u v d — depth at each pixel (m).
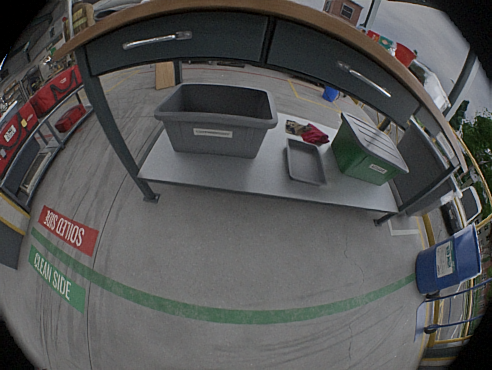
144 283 0.581
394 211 0.719
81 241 0.588
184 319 0.528
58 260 0.463
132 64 0.233
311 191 0.693
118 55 0.187
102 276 0.533
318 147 0.886
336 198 0.694
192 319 0.535
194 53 0.222
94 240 0.618
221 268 0.687
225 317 0.562
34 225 0.473
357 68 0.197
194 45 0.206
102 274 0.539
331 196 0.696
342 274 0.717
